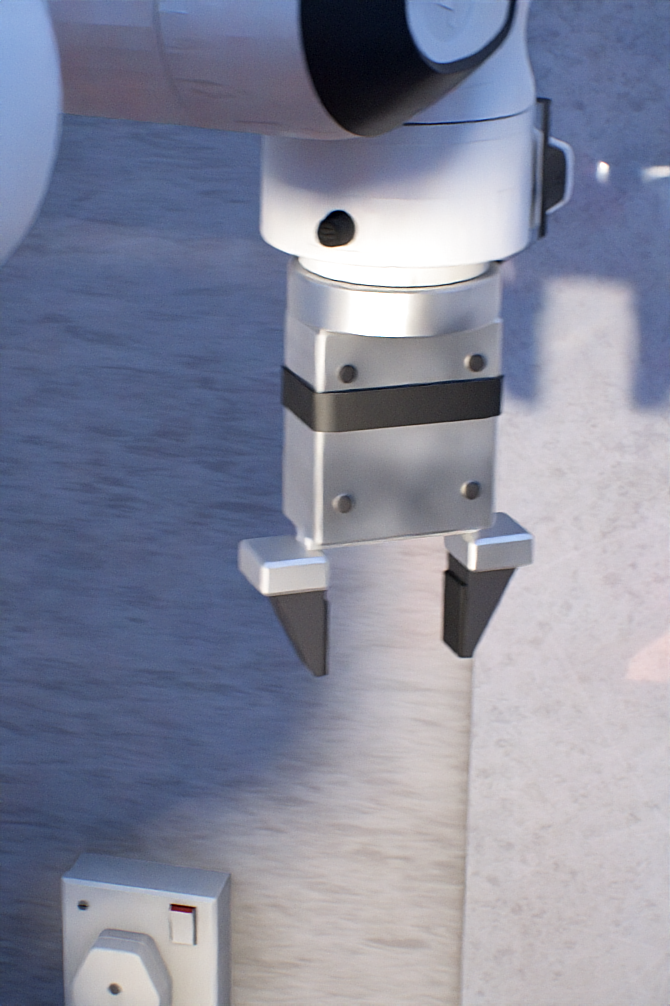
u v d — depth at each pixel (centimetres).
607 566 128.6
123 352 132.0
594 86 121.3
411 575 132.1
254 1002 142.2
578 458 127.2
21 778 141.2
